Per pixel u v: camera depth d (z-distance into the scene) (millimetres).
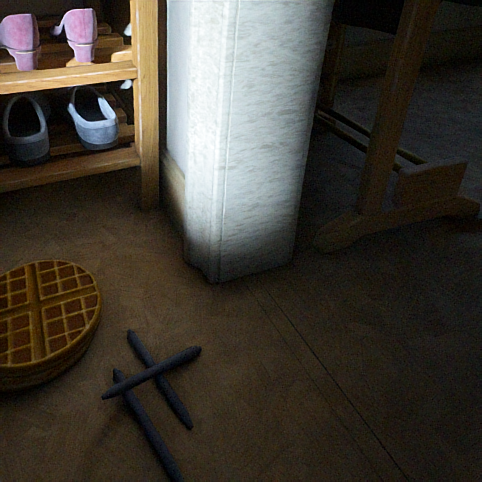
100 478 490
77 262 754
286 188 675
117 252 774
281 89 594
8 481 491
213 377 580
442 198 822
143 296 690
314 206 891
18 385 562
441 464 511
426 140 1135
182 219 787
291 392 566
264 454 509
